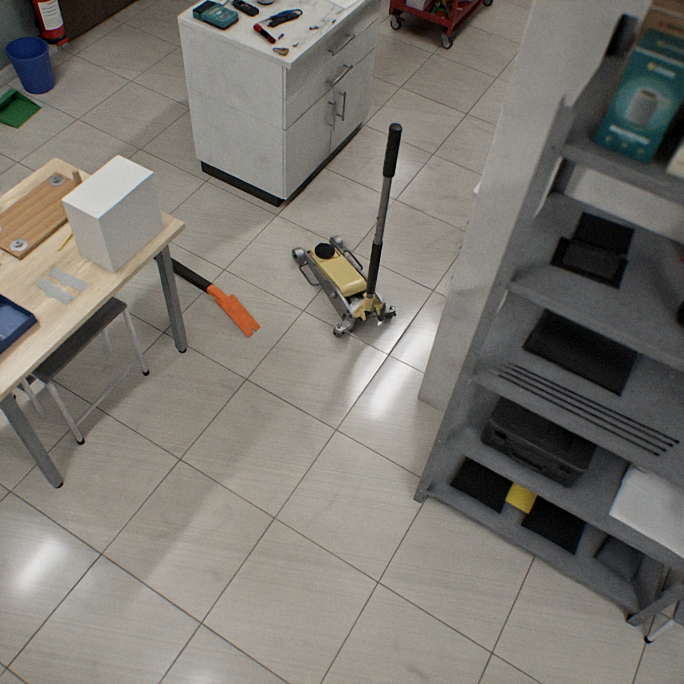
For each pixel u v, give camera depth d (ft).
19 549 8.332
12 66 13.426
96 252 7.530
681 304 5.199
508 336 6.781
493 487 8.499
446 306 8.152
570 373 6.566
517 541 8.317
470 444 7.555
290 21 10.184
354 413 9.670
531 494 8.583
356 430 9.517
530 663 7.902
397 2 14.793
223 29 9.927
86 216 7.082
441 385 9.319
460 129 13.469
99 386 9.700
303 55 9.781
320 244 11.044
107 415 9.441
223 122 11.145
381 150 12.975
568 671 7.875
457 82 14.364
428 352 10.346
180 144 12.764
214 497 8.845
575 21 5.159
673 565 6.925
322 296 10.857
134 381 9.778
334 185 12.348
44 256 7.741
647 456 6.096
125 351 10.062
